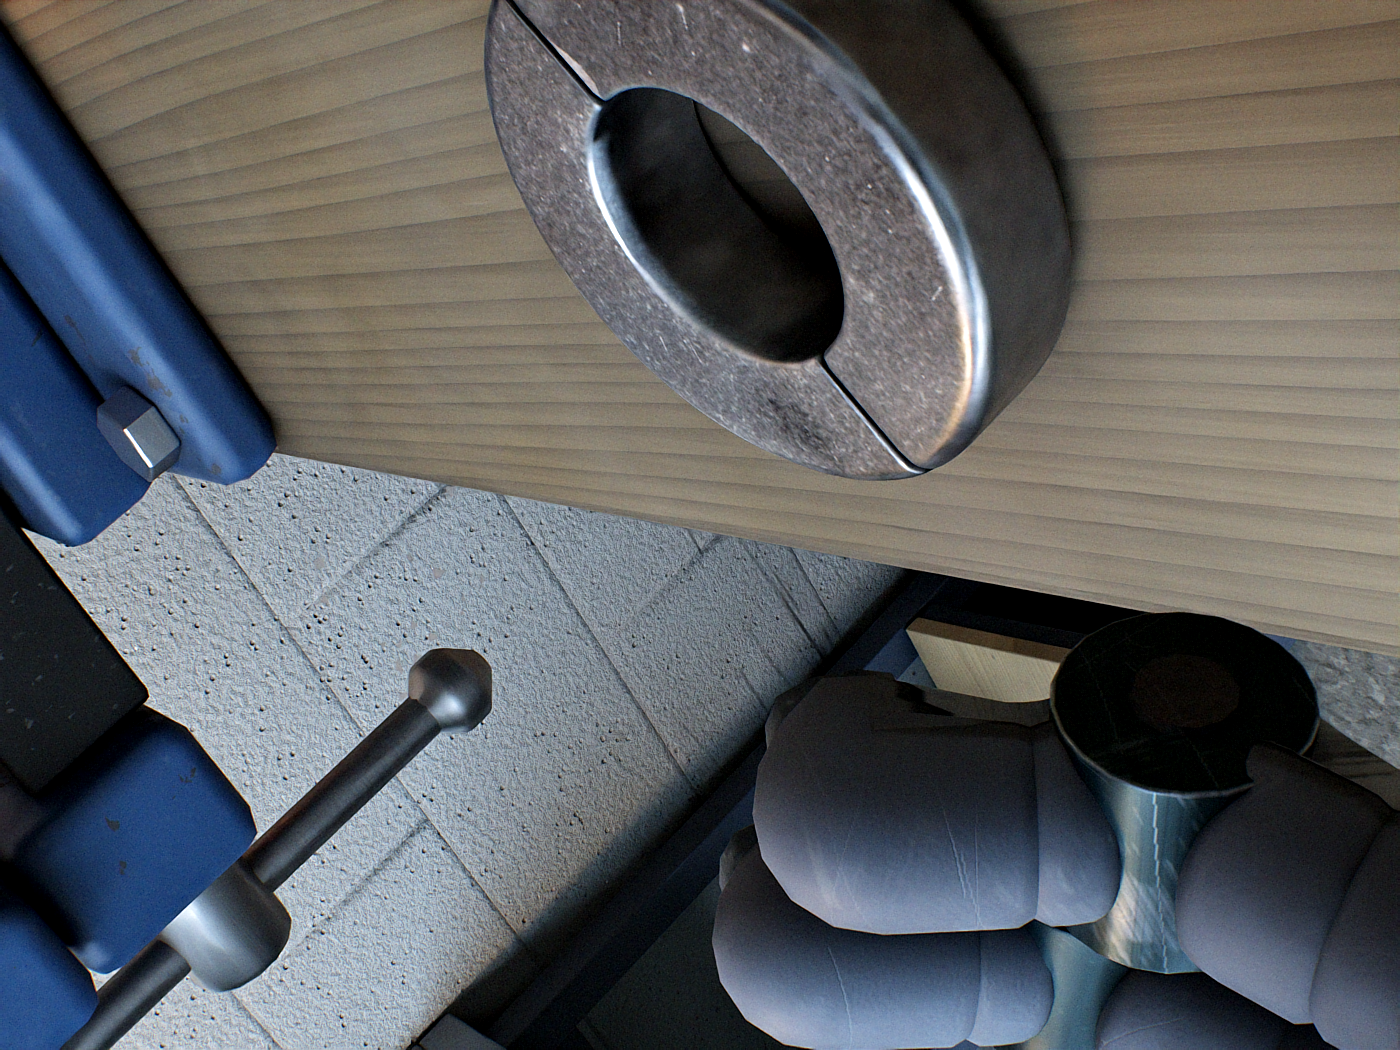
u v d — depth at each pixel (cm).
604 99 16.5
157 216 31.6
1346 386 14.6
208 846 38.5
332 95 23.8
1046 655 163.7
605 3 15.4
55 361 35.1
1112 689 9.7
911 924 9.7
